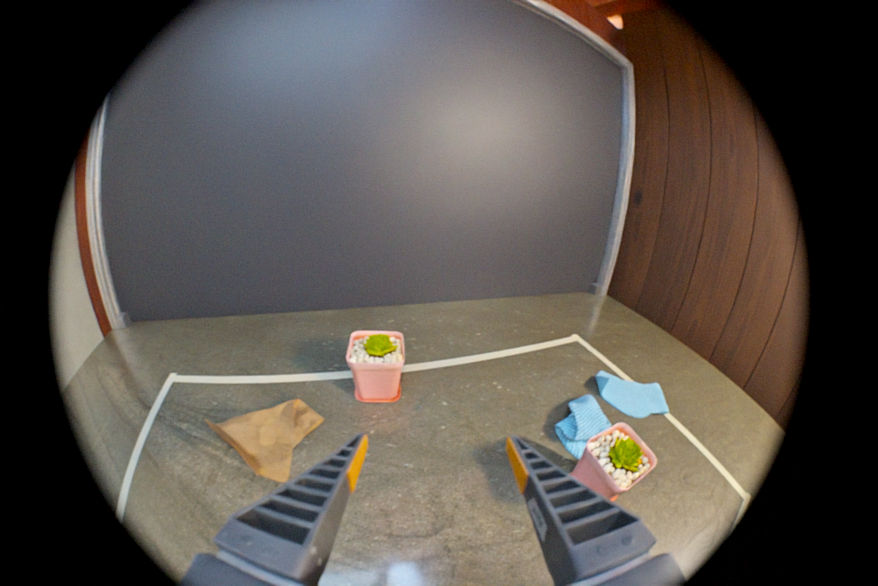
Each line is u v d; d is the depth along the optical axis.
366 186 0.542
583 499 0.071
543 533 0.063
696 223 0.534
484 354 0.521
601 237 0.827
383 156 0.523
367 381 0.361
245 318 0.553
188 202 0.405
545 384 0.441
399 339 0.417
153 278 0.426
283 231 0.522
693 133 0.438
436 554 0.182
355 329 0.567
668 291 0.678
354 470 0.098
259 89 0.362
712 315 0.506
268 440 0.275
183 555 0.086
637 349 0.552
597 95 0.580
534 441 0.326
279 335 0.511
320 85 0.407
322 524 0.059
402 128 0.507
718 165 0.390
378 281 0.646
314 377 0.415
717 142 0.360
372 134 0.494
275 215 0.501
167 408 0.262
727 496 0.125
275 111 0.401
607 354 0.532
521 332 0.609
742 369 0.374
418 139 0.528
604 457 0.210
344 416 0.349
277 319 0.568
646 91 0.543
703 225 0.511
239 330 0.504
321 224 0.545
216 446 0.245
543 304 0.769
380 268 0.634
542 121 0.583
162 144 0.312
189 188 0.393
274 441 0.277
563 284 0.854
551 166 0.651
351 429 0.330
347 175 0.518
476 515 0.227
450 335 0.578
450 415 0.372
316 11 0.302
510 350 0.538
